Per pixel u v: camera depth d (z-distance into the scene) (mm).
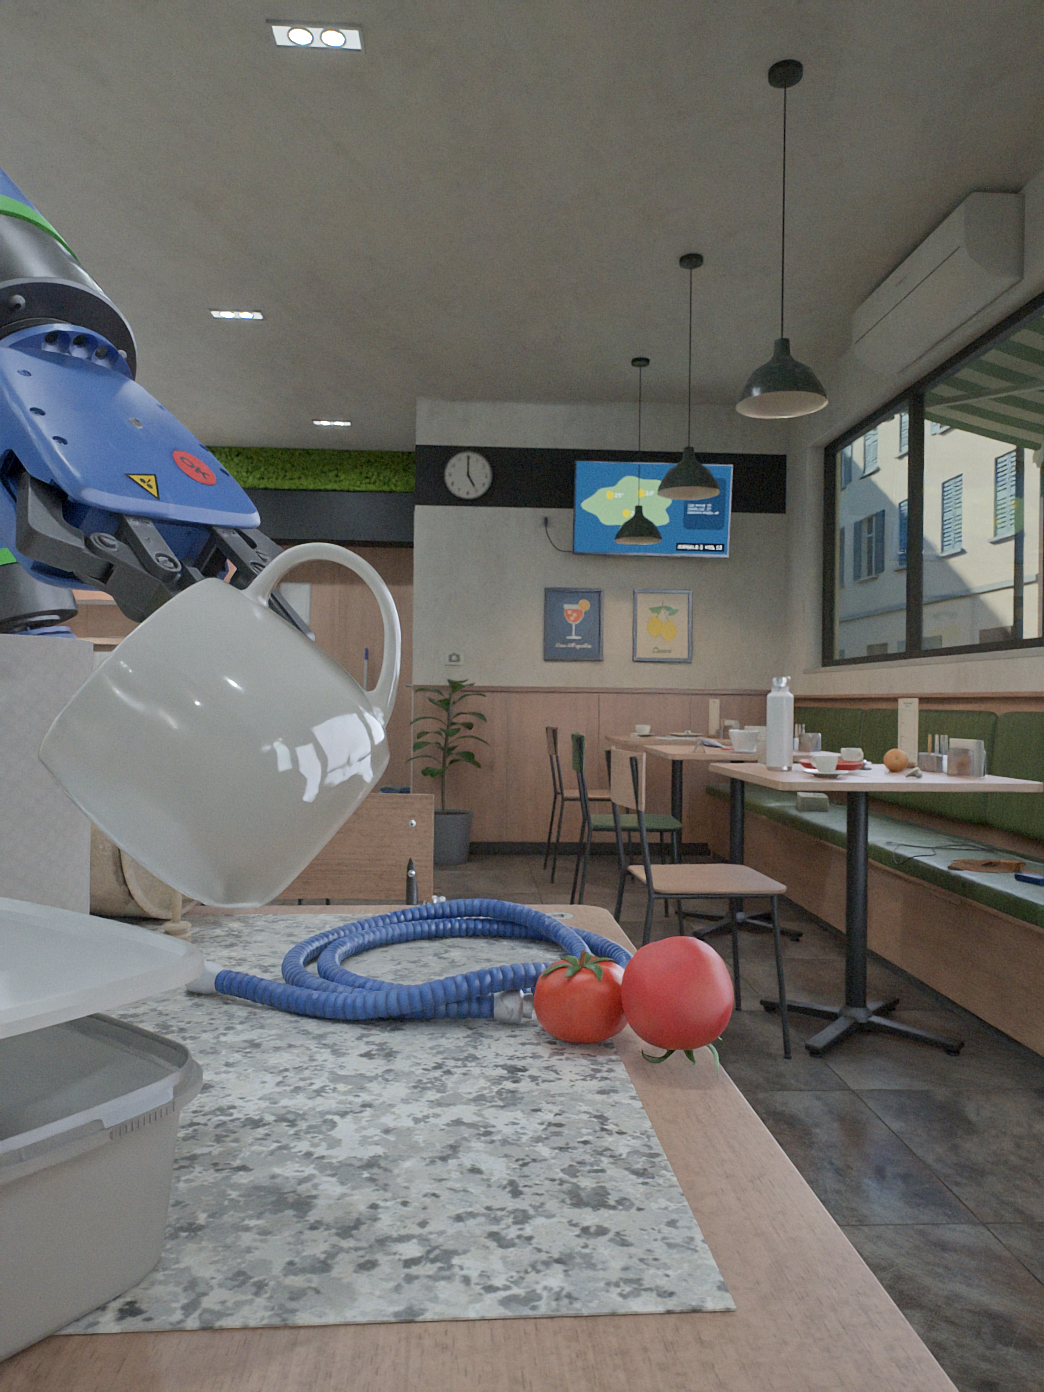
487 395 5850
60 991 306
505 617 5892
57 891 604
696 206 3596
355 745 328
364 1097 469
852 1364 286
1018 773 3300
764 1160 412
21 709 584
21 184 3506
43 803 595
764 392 2712
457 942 770
